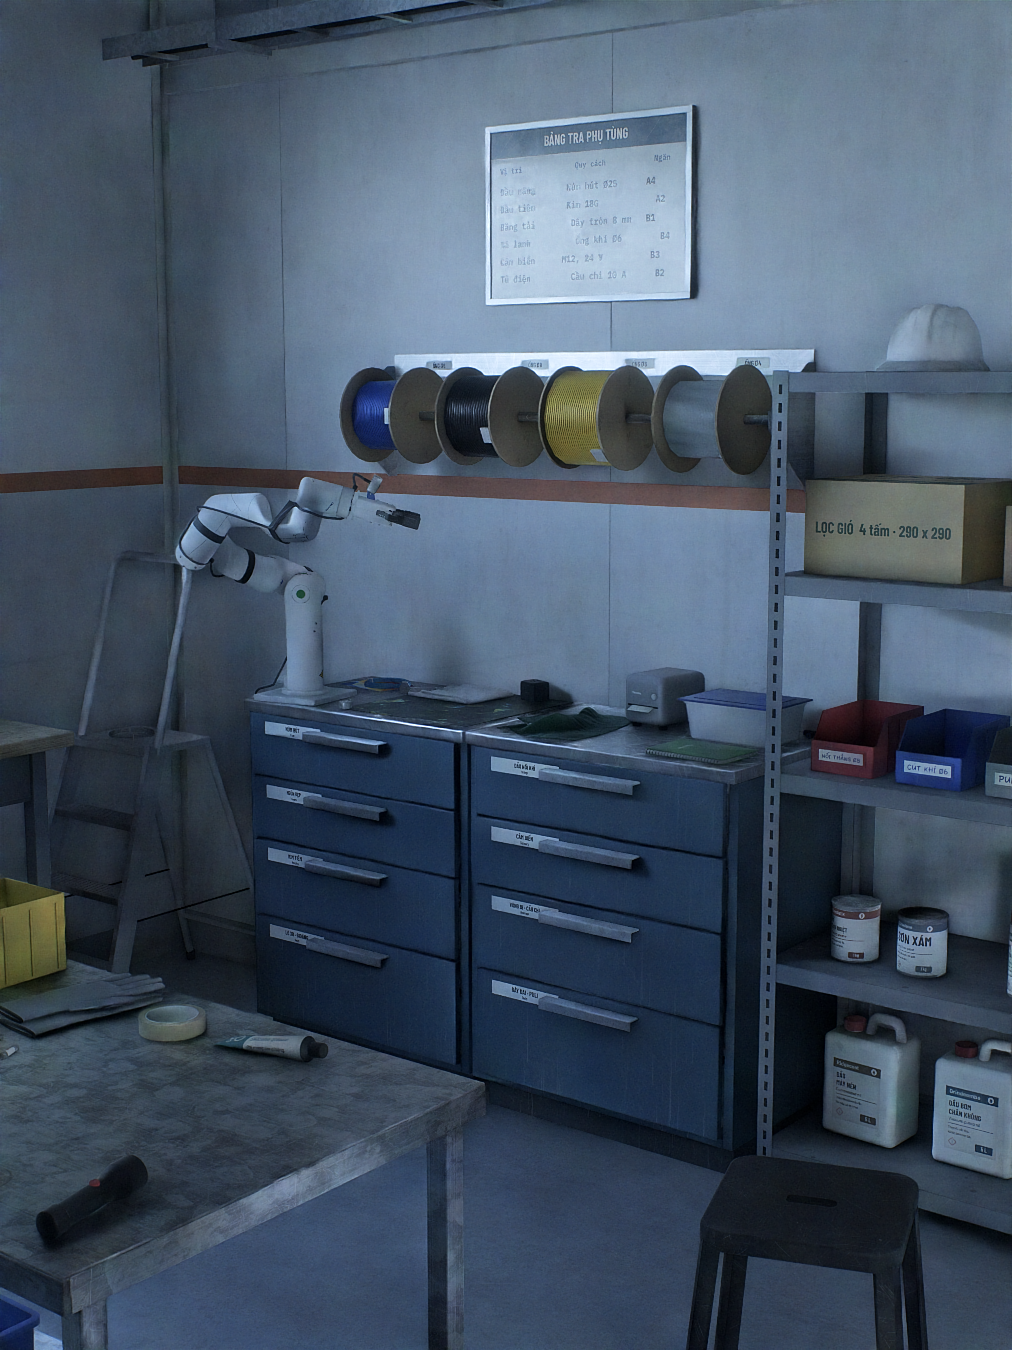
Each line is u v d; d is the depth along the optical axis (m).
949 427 4.128
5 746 4.580
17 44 5.136
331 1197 4.106
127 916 5.068
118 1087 2.450
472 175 4.862
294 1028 2.675
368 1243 3.885
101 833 5.649
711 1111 4.151
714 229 4.434
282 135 5.262
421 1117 2.367
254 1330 3.526
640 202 4.534
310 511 4.606
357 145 5.094
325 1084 2.461
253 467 5.501
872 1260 2.431
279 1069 2.515
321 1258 3.818
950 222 4.066
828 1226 2.510
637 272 4.565
